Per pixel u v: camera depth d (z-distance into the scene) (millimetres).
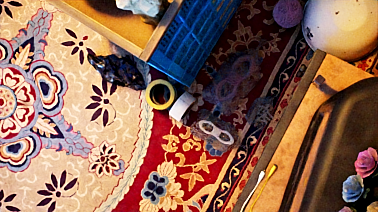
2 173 2219
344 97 1181
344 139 1166
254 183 1637
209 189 2104
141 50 1341
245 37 2103
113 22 1482
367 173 1131
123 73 2097
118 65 2123
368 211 1139
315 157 1256
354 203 1134
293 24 2020
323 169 1173
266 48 2091
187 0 1436
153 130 2140
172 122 2131
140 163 2143
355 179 1133
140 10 1346
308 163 1333
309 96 1623
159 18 1377
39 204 2194
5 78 2230
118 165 2155
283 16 2001
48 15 2213
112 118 2164
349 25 1904
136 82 2143
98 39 2182
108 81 2131
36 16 2220
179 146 2125
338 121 1174
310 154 1361
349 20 1905
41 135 2202
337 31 1919
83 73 2186
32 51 2218
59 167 2187
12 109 2222
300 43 2074
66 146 2186
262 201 1632
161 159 2133
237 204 1642
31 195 2200
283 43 2083
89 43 2187
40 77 2210
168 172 2127
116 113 2163
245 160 2089
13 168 2213
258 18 2099
